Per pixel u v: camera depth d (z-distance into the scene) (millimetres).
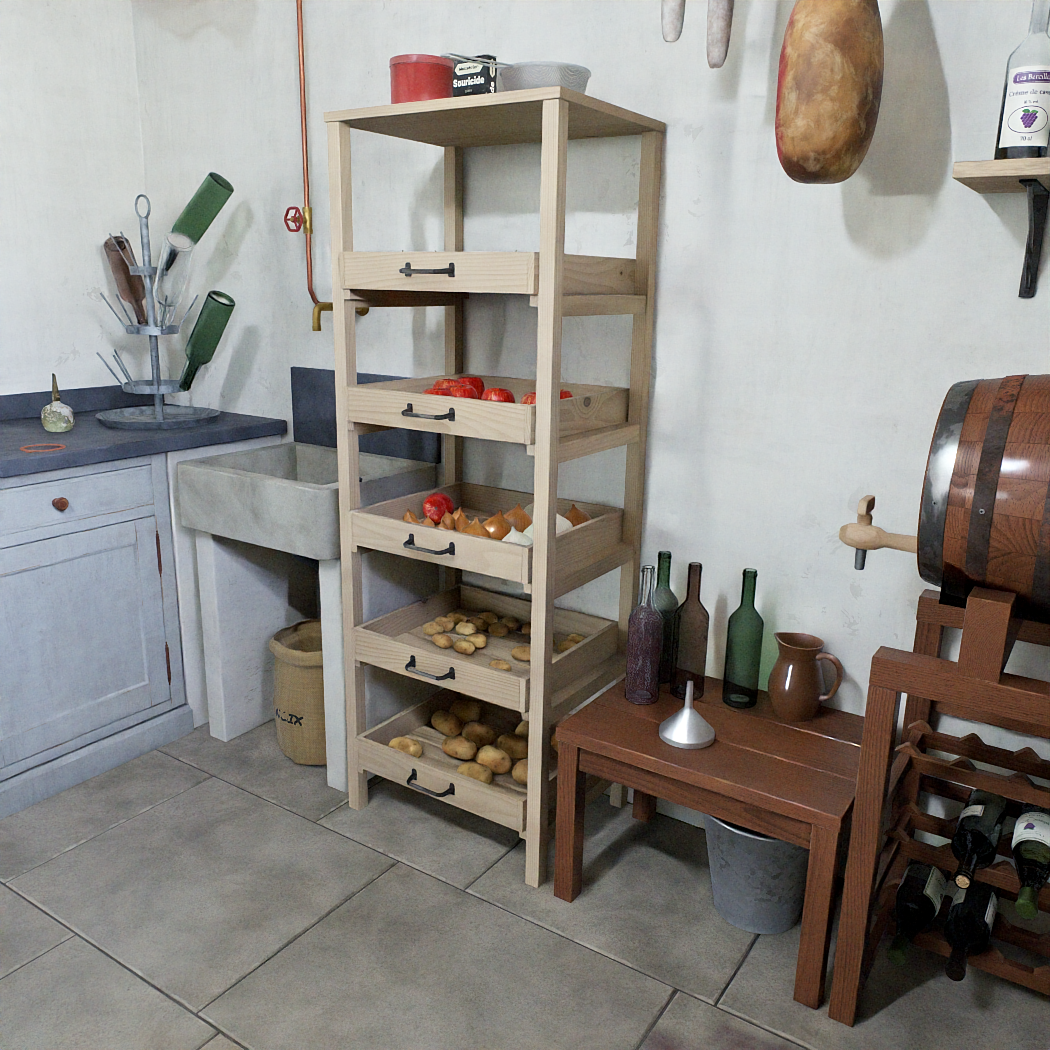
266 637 2657
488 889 1991
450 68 1893
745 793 1660
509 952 1805
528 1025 1629
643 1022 1641
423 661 2031
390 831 2192
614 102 1985
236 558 2520
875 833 1540
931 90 1653
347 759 2327
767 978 1751
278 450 2624
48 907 1905
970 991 1730
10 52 2500
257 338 2747
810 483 1917
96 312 2819
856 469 1859
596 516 2179
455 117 1803
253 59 2533
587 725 1877
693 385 2016
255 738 2620
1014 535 1352
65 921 1865
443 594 2399
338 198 1914
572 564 1972
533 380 2200
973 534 1389
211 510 2335
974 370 1705
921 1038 1619
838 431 1864
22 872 2017
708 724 1837
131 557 2412
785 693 1887
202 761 2490
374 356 2507
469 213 2246
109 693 2420
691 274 1968
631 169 1995
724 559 2058
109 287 2841
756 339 1919
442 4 2171
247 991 1692
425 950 1805
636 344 2030
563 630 2299
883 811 1545
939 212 1685
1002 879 1667
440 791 2083
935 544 1441
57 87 2617
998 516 1359
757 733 1858
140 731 2498
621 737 1830
